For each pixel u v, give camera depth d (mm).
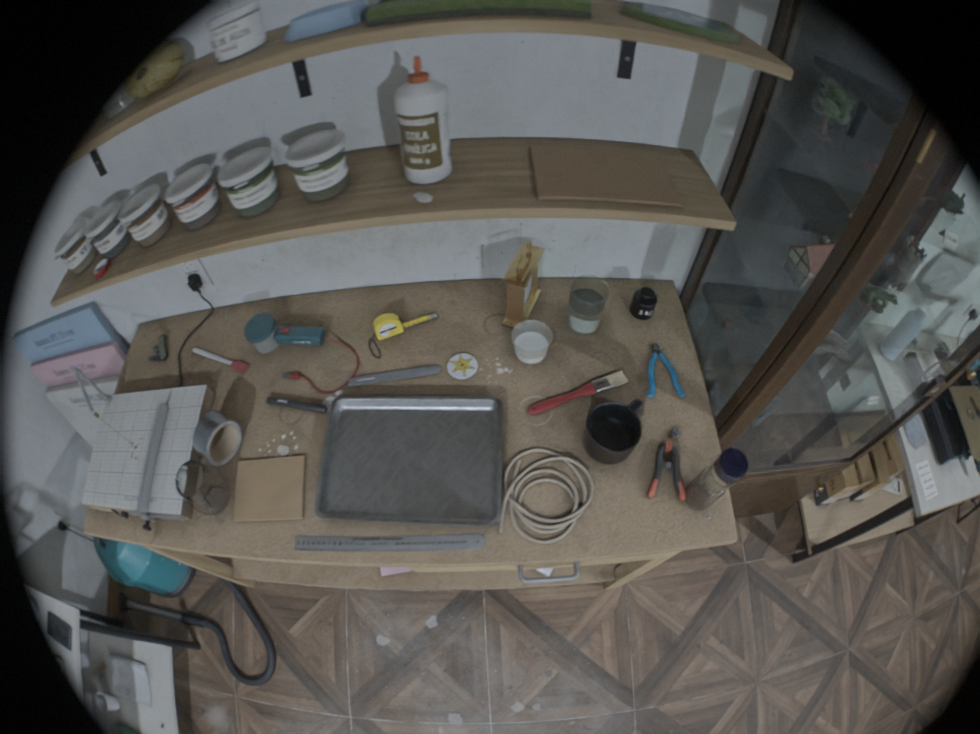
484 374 895
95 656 1049
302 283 963
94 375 1022
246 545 729
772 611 1477
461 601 1508
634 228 888
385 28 337
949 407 939
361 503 774
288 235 586
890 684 1264
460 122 656
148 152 546
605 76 579
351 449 818
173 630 1356
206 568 1168
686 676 1384
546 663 1416
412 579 1365
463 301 975
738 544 1601
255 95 528
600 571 1389
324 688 1335
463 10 344
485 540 754
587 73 575
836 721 1230
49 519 1029
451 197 603
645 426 853
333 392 872
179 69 343
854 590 1489
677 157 681
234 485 779
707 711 1316
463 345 924
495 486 777
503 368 901
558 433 843
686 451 832
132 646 1111
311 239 852
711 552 1590
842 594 1486
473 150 664
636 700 1351
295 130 615
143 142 520
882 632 1387
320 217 589
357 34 335
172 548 714
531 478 805
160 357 904
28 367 941
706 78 561
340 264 928
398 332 930
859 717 1218
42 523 981
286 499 766
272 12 394
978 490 886
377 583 1354
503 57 547
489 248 929
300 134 625
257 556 722
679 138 683
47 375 969
